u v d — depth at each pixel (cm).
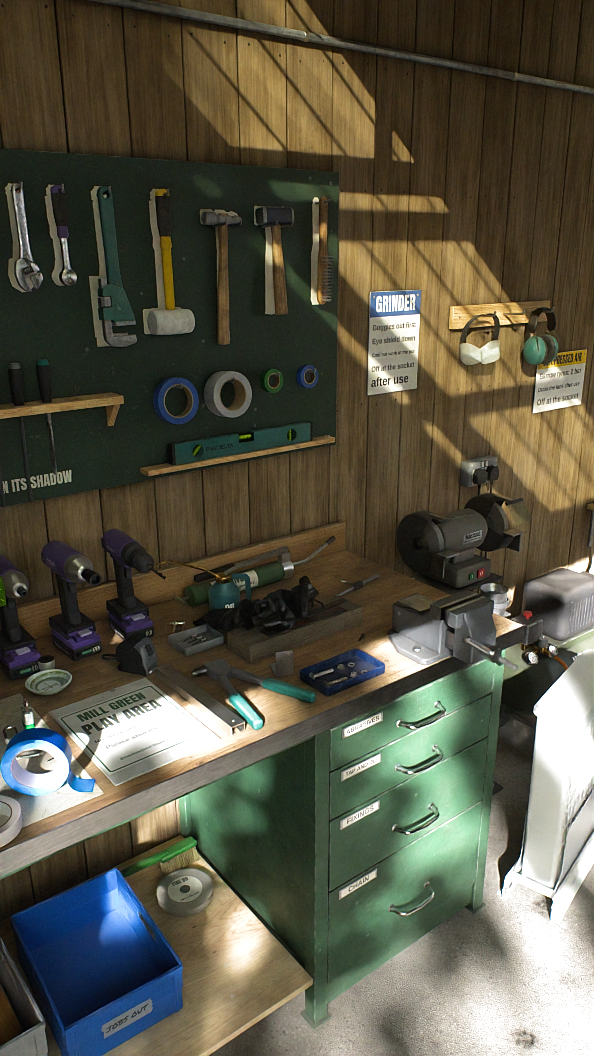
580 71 259.9
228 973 190.2
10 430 175.3
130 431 193.1
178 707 161.9
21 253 163.4
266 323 208.8
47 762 145.0
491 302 263.1
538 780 219.7
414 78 220.0
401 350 243.0
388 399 246.2
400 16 211.8
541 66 248.5
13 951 196.5
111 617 194.2
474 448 277.6
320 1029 192.3
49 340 175.4
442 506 275.2
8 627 174.7
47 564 181.0
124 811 136.0
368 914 194.7
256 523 227.2
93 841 221.6
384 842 190.8
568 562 335.1
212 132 188.1
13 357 171.6
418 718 186.0
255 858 204.0
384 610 206.0
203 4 178.8
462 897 222.0
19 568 187.3
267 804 192.7
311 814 173.6
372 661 177.9
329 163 210.2
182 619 201.6
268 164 199.4
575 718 208.9
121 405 189.9
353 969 198.5
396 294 235.8
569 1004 198.3
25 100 161.8
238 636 182.6
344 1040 189.6
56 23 162.0
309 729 159.1
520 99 246.7
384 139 219.2
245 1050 187.4
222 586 197.7
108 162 173.0
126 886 199.5
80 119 169.2
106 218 171.9
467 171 241.1
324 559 240.4
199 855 227.5
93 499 194.3
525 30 240.4
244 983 187.5
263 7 187.6
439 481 270.8
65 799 135.1
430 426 260.8
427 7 216.2
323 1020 194.1
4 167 160.7
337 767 172.8
